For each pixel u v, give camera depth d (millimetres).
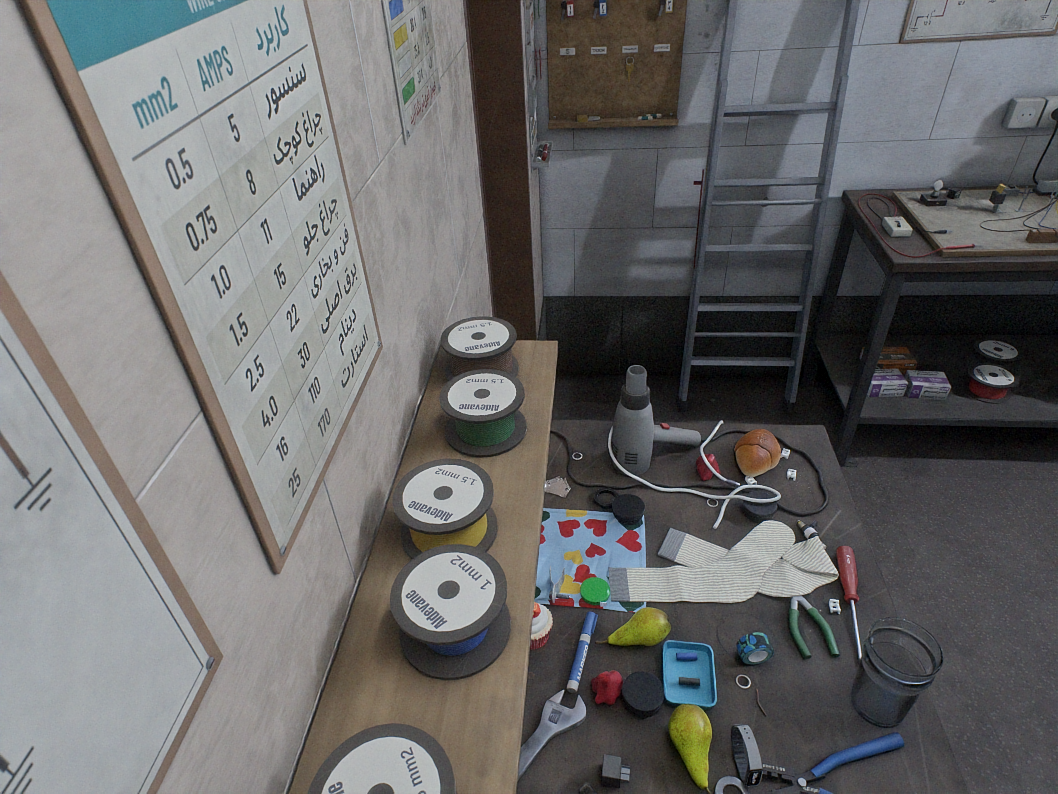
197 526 401
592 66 2317
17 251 277
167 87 361
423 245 900
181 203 372
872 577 1172
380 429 732
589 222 2670
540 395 889
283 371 493
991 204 2290
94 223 317
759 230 2633
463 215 1162
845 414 2468
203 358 394
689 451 1434
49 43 286
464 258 1176
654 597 1152
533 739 975
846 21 2150
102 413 324
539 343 984
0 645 267
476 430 797
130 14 333
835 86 2242
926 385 2461
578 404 2949
